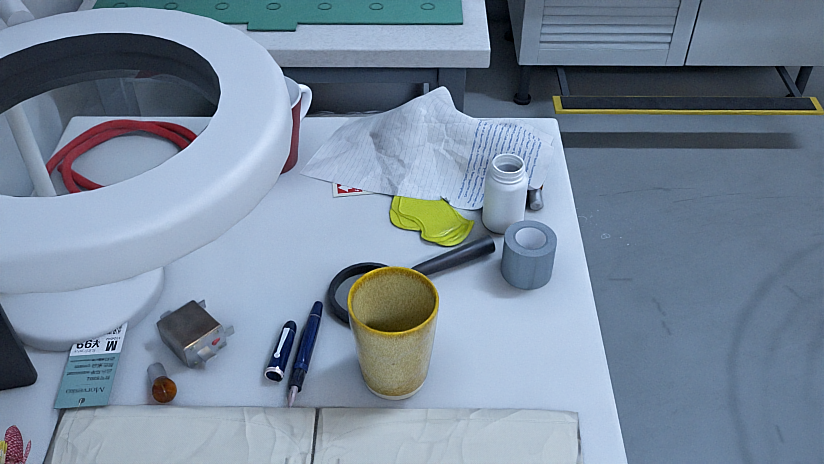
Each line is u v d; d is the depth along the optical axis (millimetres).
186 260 910
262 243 930
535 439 737
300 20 1167
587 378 792
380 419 753
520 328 838
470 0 1219
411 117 1006
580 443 737
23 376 776
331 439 738
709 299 1854
